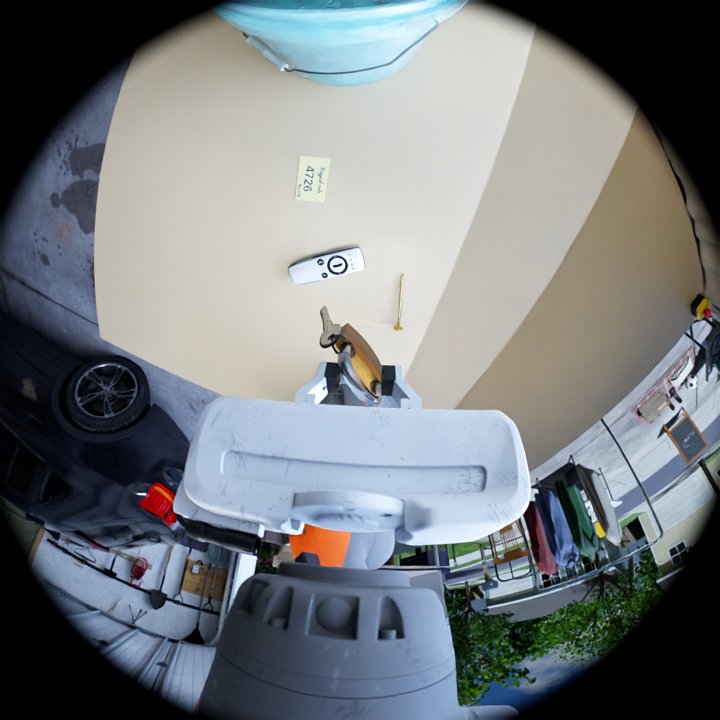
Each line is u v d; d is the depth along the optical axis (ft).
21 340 3.759
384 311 1.911
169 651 4.128
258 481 0.400
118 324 1.938
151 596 6.717
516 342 2.052
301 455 0.438
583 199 1.240
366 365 0.719
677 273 1.391
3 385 2.842
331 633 0.189
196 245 1.559
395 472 0.423
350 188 1.376
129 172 1.141
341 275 1.740
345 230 1.545
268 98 0.993
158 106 0.892
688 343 4.989
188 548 9.513
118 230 1.397
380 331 2.019
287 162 1.263
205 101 0.945
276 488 0.392
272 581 0.248
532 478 9.972
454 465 0.420
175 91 0.853
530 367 2.226
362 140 1.187
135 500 3.974
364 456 0.437
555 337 2.002
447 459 0.428
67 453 3.369
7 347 3.335
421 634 0.192
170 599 7.233
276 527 0.387
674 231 1.152
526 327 1.953
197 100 0.930
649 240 1.287
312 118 1.096
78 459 3.478
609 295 1.684
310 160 1.258
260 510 0.364
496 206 1.386
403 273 1.723
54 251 3.580
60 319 4.819
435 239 1.563
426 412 0.503
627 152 0.907
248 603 0.242
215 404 0.511
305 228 1.533
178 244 1.540
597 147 0.969
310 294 1.829
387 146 1.207
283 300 1.857
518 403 2.544
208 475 0.398
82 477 3.432
